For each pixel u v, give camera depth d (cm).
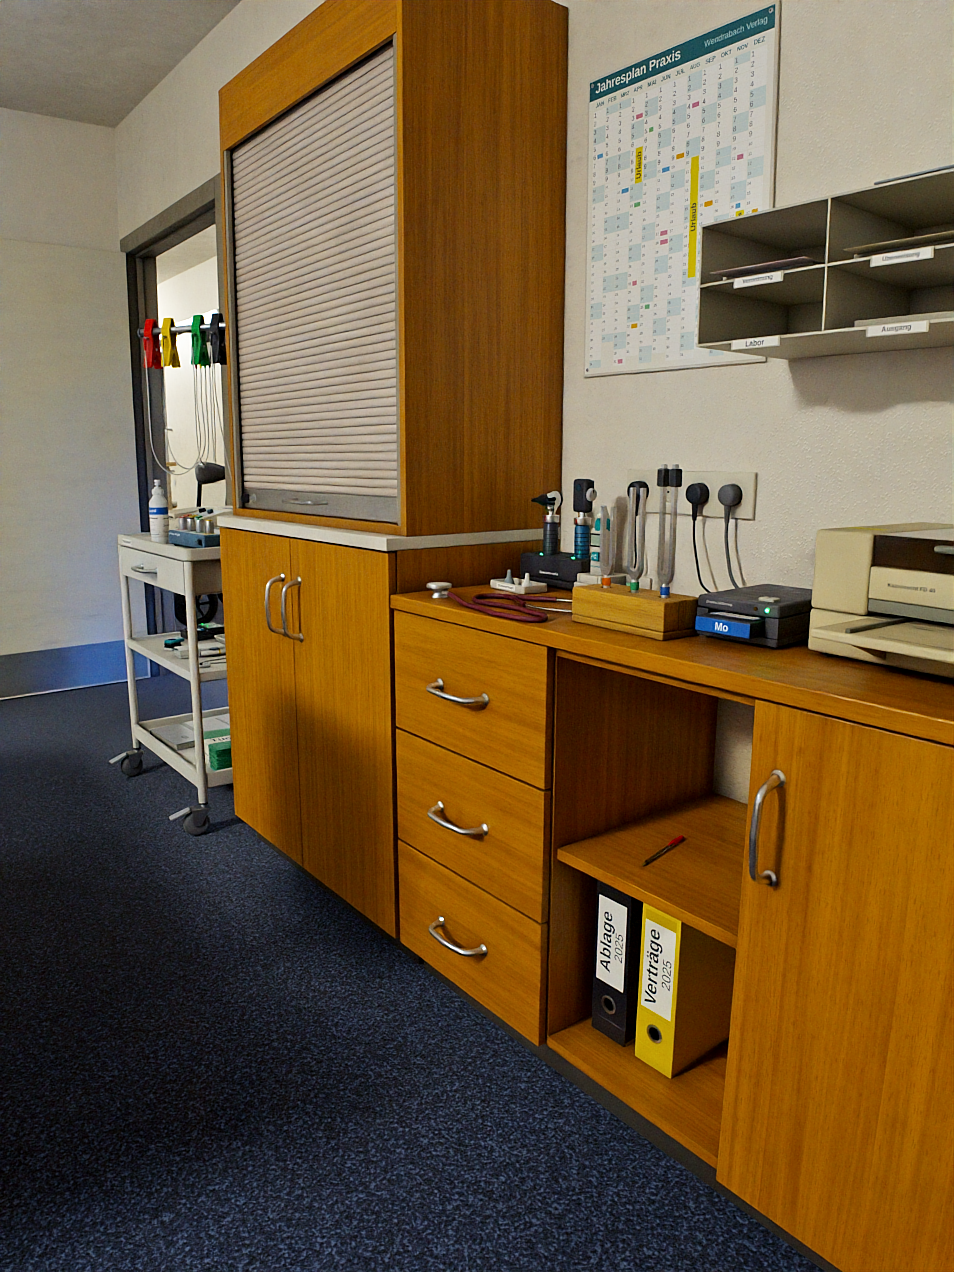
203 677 242.0
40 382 374.6
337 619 183.0
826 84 131.5
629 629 128.2
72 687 403.0
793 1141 106.5
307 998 173.2
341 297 179.7
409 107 152.6
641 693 147.6
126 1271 111.4
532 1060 155.2
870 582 106.6
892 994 94.1
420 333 161.3
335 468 189.0
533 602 156.4
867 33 125.3
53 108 365.0
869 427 133.6
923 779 88.9
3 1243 114.7
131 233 382.9
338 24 164.7
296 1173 129.1
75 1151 132.0
